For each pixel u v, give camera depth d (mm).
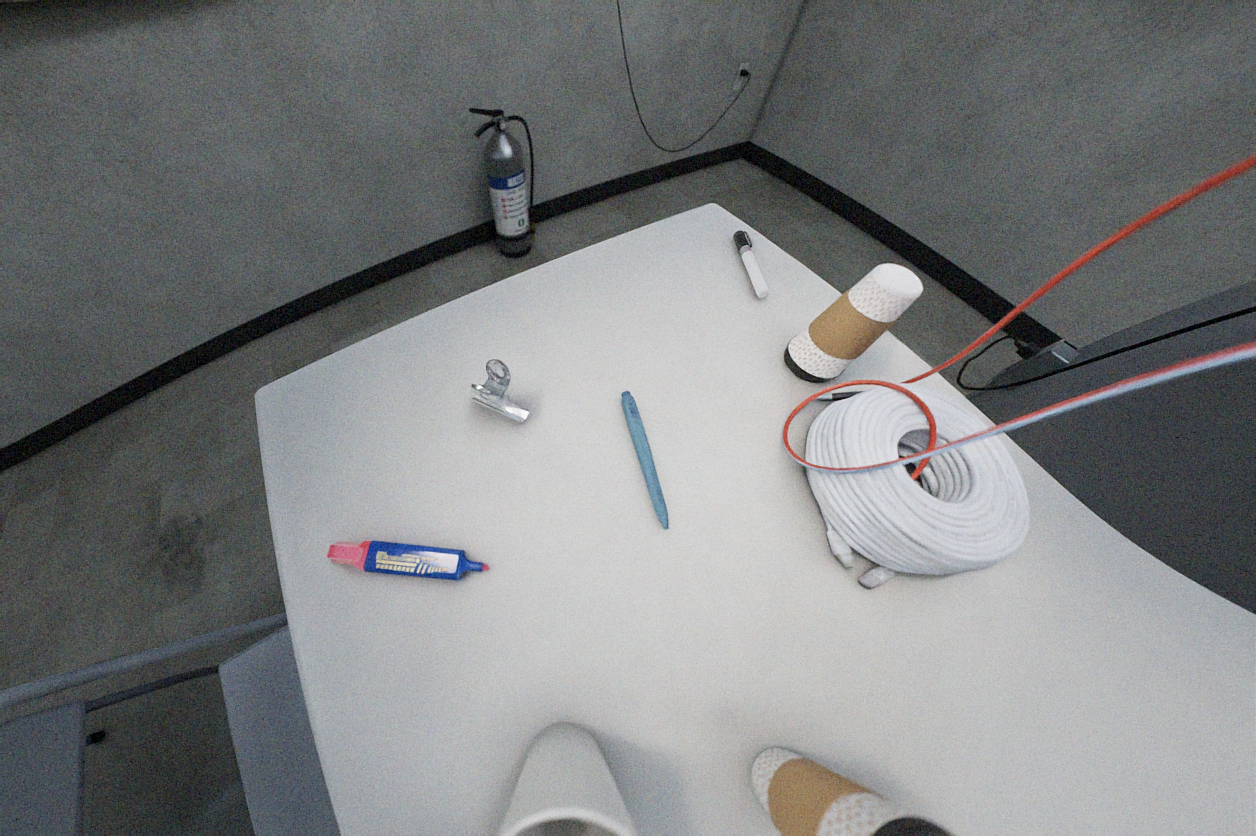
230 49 726
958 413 219
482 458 290
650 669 215
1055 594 208
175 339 1240
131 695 591
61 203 775
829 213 1607
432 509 273
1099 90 825
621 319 351
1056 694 182
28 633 915
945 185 1173
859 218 1521
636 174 1682
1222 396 306
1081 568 214
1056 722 176
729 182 1765
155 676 853
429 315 372
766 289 340
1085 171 884
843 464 219
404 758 200
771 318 341
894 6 1044
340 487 286
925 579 223
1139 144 813
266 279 1255
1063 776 165
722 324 341
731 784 183
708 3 1116
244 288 1237
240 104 820
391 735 206
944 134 1101
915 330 1236
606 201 1722
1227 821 157
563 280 383
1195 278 827
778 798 152
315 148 999
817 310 344
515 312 365
